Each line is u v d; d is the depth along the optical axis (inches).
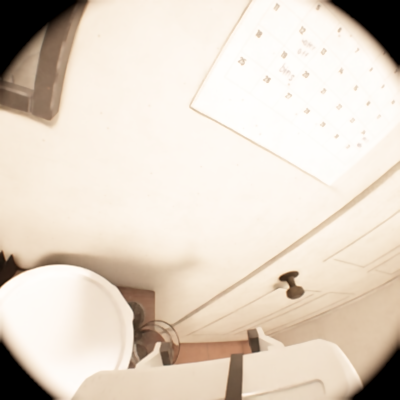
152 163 11.18
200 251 18.52
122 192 12.42
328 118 10.14
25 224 13.35
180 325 34.62
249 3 6.49
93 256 17.14
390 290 37.37
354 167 13.14
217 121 9.74
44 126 8.85
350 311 43.13
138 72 7.90
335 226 17.10
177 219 14.88
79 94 8.14
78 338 10.61
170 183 12.36
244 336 52.95
